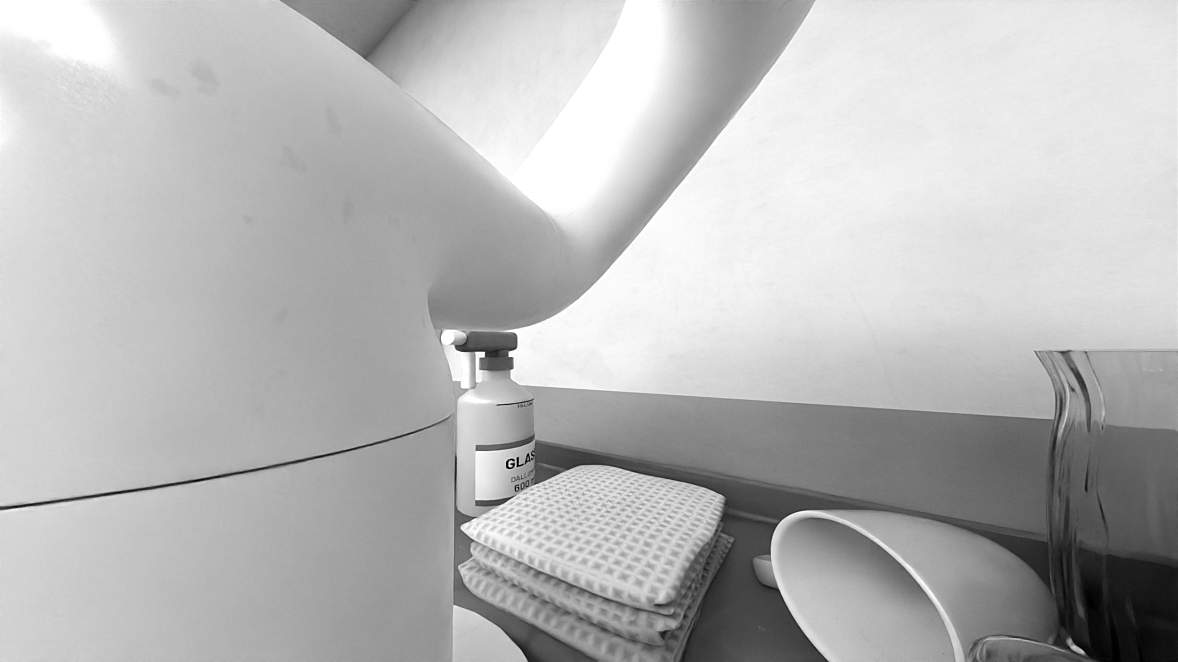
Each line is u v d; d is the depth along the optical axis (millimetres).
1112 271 257
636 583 172
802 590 197
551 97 612
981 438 289
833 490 344
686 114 147
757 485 320
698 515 241
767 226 395
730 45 139
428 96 866
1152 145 251
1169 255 243
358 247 53
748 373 397
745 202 411
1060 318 269
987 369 290
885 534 162
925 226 318
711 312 425
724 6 130
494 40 722
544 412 573
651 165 151
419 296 68
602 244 154
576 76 581
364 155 56
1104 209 261
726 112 153
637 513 242
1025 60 289
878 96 344
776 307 384
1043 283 276
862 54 354
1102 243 260
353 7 954
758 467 384
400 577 57
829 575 207
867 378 335
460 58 793
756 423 388
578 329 543
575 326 547
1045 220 277
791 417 369
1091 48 269
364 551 51
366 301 54
